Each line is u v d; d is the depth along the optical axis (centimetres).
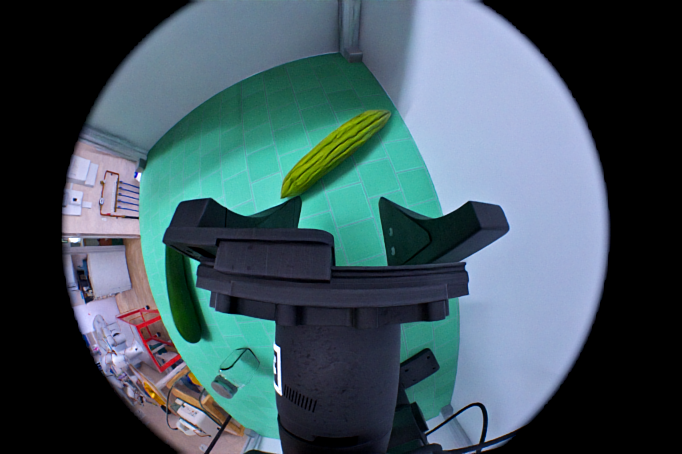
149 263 21.4
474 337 15.6
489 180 10.6
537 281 6.3
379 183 20.6
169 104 15.8
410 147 20.7
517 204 8.1
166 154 21.7
